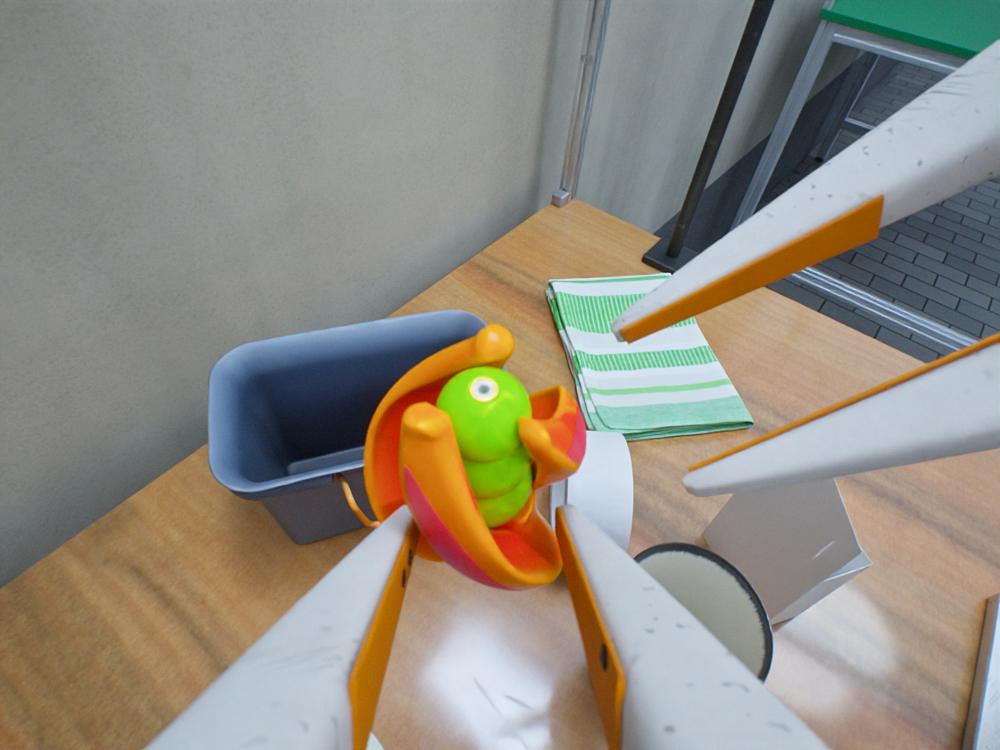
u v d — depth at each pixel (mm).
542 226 795
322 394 463
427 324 459
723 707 66
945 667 433
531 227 792
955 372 107
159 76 382
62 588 428
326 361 443
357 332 444
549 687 406
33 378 421
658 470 537
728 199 1940
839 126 2623
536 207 898
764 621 304
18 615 413
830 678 422
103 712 377
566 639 429
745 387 616
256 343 423
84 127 363
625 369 608
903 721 406
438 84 590
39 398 433
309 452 508
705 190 1643
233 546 460
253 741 60
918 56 1314
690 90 1147
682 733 62
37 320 402
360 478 399
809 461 113
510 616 438
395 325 452
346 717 71
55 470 475
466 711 393
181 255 464
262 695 68
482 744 380
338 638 81
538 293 698
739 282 143
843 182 136
